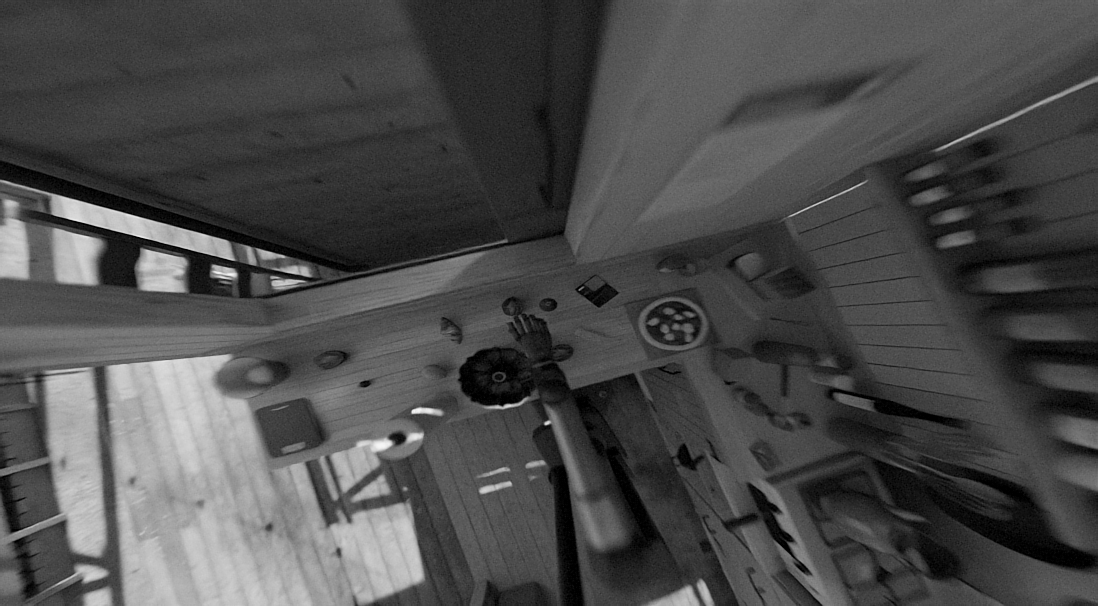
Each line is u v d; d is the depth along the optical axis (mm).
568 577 475
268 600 1491
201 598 1474
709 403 850
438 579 1550
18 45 455
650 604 1598
